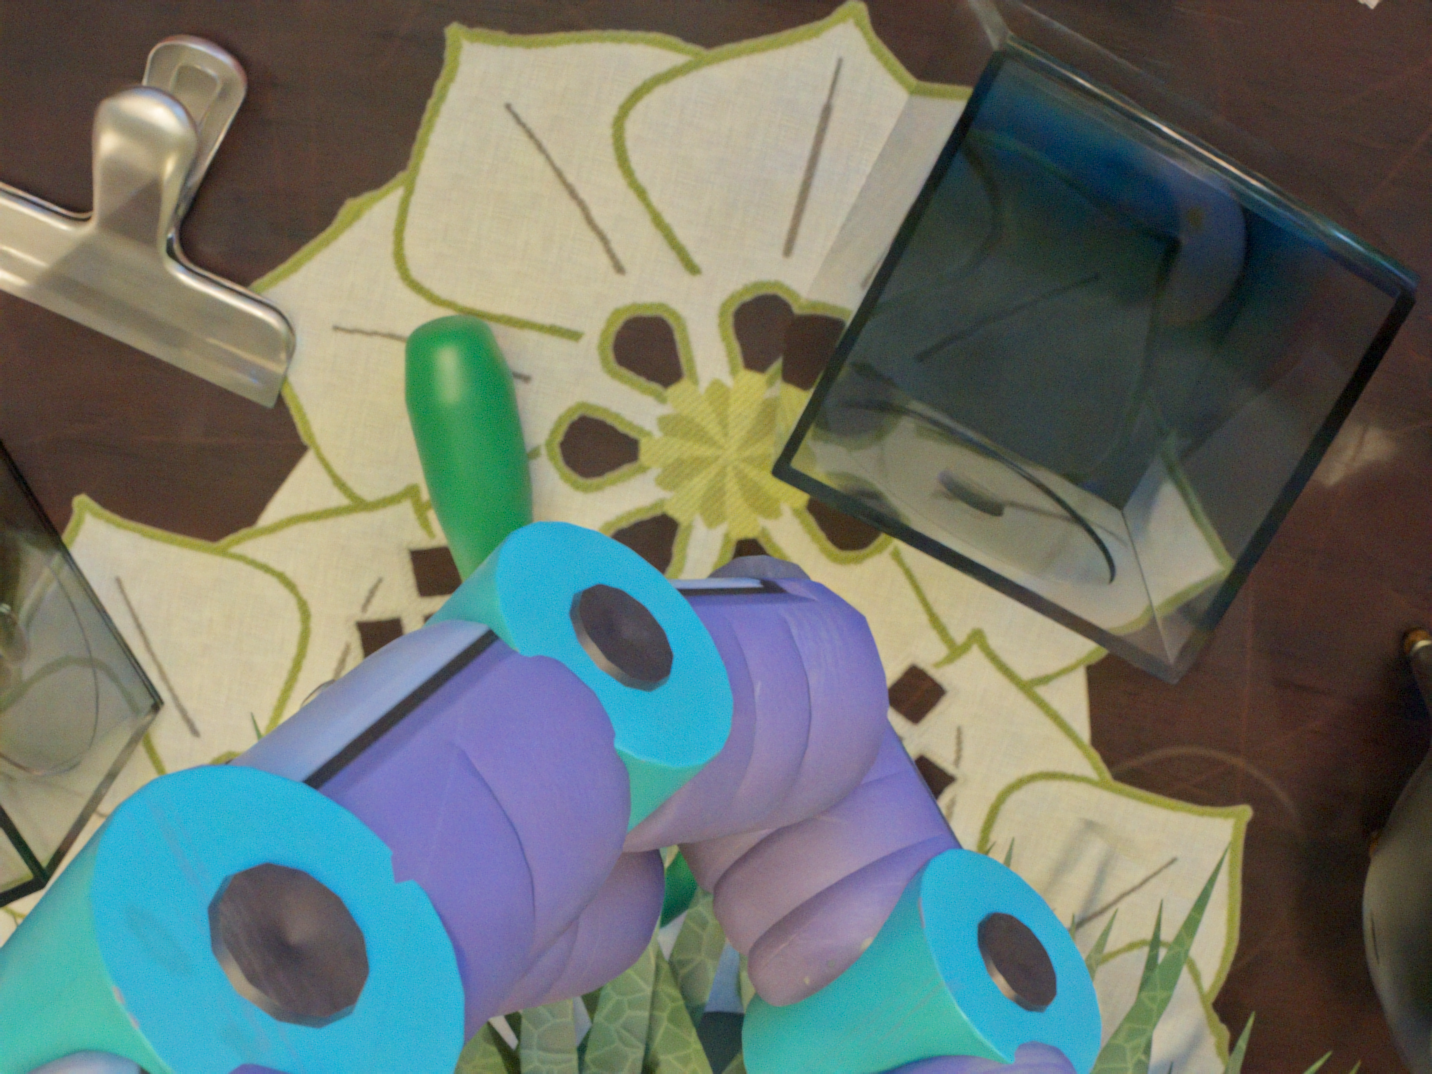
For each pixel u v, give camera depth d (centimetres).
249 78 36.6
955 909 11.2
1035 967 11.4
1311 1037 43.8
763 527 39.7
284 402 40.0
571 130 36.2
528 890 7.9
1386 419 36.3
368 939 7.0
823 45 34.6
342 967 6.8
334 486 40.7
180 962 6.5
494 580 8.7
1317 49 32.9
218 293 38.1
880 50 34.4
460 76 35.9
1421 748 39.7
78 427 41.0
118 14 36.2
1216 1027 44.0
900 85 34.7
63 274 38.6
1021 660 40.3
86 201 38.4
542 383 38.9
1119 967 43.6
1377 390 36.0
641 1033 33.6
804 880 11.4
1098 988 44.0
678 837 9.8
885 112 35.0
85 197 38.3
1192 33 33.2
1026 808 42.0
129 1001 6.3
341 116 36.8
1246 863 41.9
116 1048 6.3
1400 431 36.4
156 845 6.7
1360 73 32.9
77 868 6.6
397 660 8.4
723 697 9.3
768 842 11.6
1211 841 41.6
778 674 9.8
